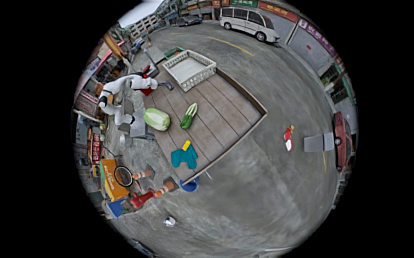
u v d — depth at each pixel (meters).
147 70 0.667
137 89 0.440
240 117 0.598
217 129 0.583
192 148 0.541
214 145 0.560
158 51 2.274
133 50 2.392
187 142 0.560
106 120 1.467
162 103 0.648
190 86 0.660
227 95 0.641
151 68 0.669
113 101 1.770
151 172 1.158
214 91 0.653
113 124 1.475
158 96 0.670
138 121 0.789
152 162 1.225
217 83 0.672
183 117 0.558
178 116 0.613
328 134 0.492
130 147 1.290
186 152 0.547
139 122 0.805
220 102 0.628
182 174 0.517
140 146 1.295
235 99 0.632
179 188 1.122
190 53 0.704
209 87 0.664
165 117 0.508
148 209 0.917
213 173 1.184
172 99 0.651
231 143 0.559
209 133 0.578
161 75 0.745
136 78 0.397
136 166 1.192
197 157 0.532
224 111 0.611
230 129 0.581
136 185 1.074
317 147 0.748
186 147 0.555
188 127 0.591
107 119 1.548
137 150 1.275
